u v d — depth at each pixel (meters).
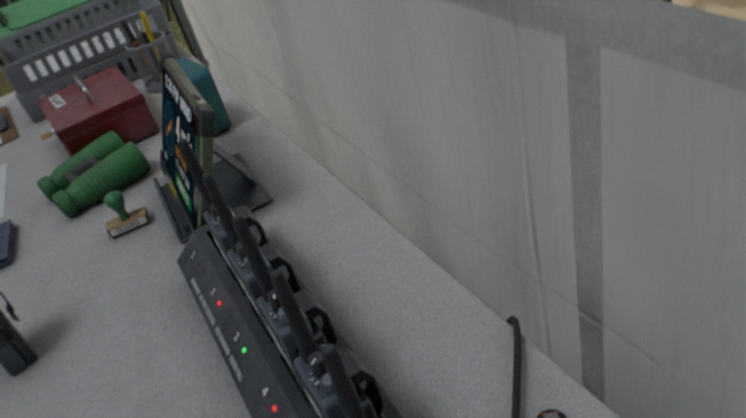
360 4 0.787
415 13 0.677
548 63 0.530
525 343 0.596
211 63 1.787
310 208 0.854
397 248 0.746
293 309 0.427
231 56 1.536
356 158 1.084
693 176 0.454
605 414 0.523
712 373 0.538
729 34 0.374
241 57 1.453
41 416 0.666
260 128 1.078
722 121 0.410
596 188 0.555
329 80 1.015
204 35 1.685
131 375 0.683
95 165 0.994
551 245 0.663
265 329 0.608
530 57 0.546
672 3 0.400
